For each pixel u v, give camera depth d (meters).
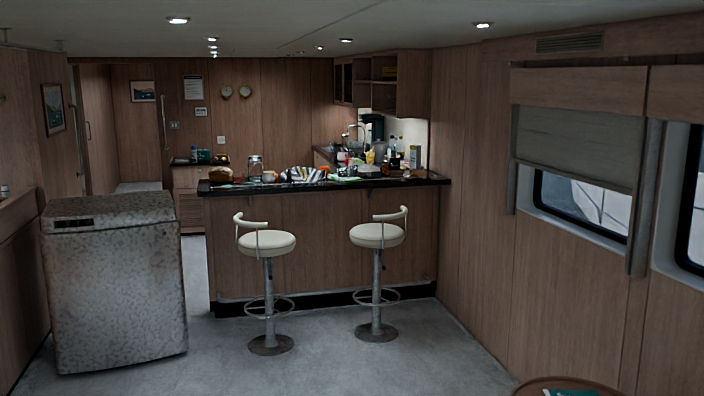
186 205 5.949
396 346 3.588
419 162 4.189
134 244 3.177
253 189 3.619
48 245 3.032
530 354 3.011
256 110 6.204
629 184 2.176
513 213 3.093
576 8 1.627
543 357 2.886
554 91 2.555
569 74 2.439
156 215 3.235
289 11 1.666
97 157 7.346
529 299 2.990
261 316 3.404
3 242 3.046
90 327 3.181
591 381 2.303
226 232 3.855
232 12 1.685
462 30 2.437
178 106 6.007
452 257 3.987
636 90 2.053
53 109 3.904
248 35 2.679
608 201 6.348
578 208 6.290
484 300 3.522
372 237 3.456
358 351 3.526
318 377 3.226
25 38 2.811
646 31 1.929
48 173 3.737
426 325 3.885
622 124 2.202
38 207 3.642
